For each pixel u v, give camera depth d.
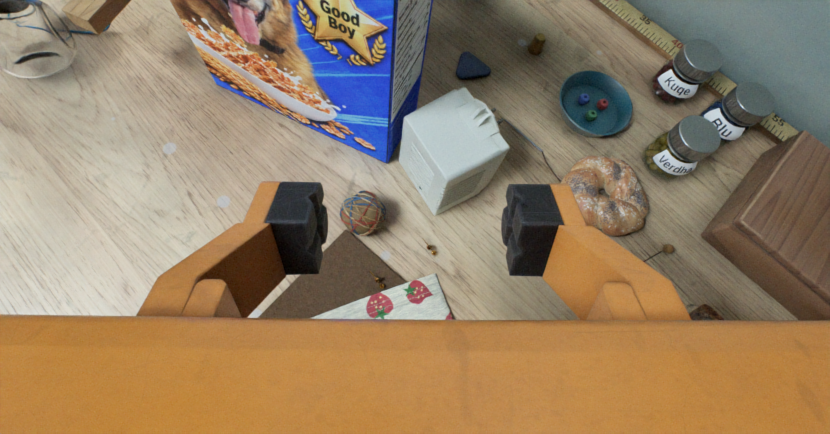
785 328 0.066
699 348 0.062
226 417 0.055
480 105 0.383
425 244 0.437
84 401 0.057
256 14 0.330
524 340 0.064
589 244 0.090
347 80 0.355
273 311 0.401
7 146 0.437
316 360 0.061
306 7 0.297
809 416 0.055
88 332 0.065
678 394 0.057
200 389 0.058
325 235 0.115
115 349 0.062
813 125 0.496
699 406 0.056
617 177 0.448
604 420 0.055
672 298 0.079
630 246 0.453
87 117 0.454
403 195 0.453
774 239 0.408
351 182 0.453
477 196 0.459
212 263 0.085
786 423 0.054
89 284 0.399
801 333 0.065
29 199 0.421
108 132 0.450
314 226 0.102
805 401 0.057
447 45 0.520
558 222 0.096
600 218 0.437
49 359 0.061
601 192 0.472
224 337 0.064
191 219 0.427
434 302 0.414
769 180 0.429
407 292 0.414
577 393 0.058
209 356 0.061
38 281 0.397
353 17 0.285
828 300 0.398
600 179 0.448
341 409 0.056
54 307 0.390
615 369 0.060
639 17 0.547
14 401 0.057
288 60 0.368
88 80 0.468
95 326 0.066
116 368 0.060
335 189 0.449
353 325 0.066
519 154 0.479
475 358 0.061
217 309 0.077
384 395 0.057
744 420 0.055
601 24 0.551
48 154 0.437
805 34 0.444
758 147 0.508
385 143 0.423
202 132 0.458
